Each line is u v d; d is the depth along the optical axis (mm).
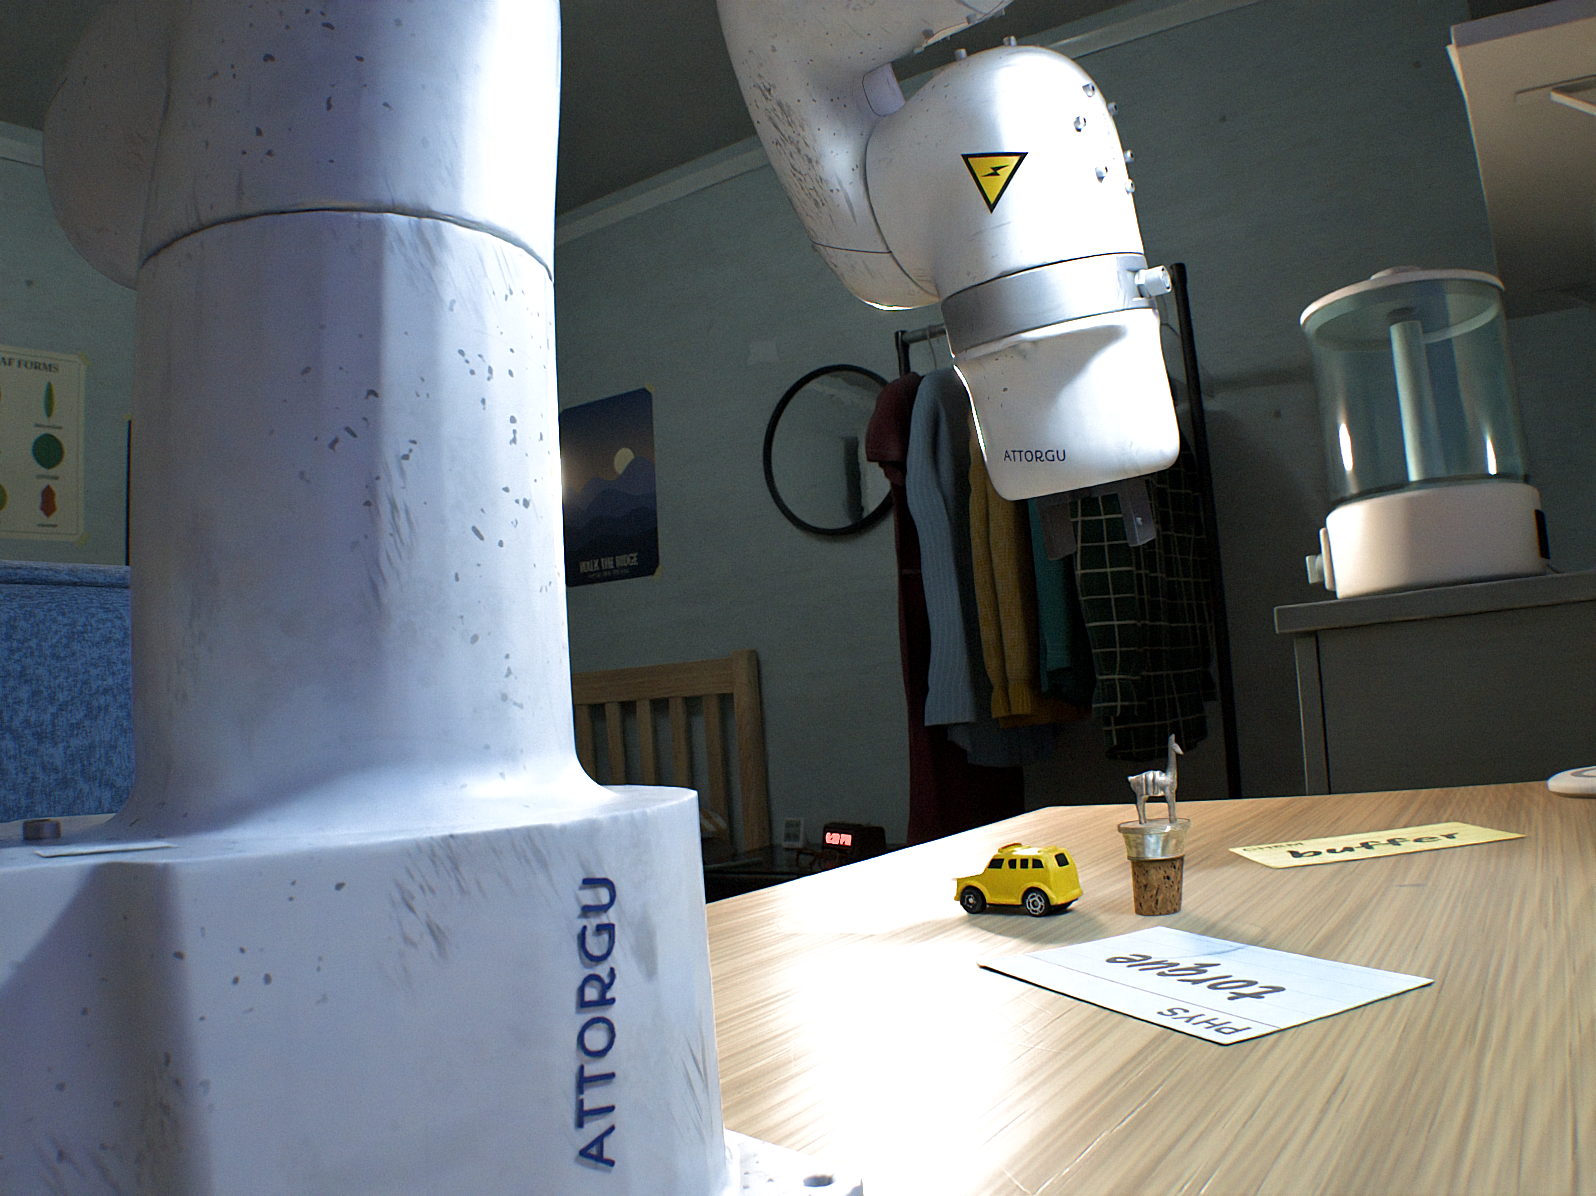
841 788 2759
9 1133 120
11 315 2399
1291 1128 211
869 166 427
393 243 186
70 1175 124
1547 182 1091
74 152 246
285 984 138
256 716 172
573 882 170
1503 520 888
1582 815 542
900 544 2142
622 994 174
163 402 183
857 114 439
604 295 3252
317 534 176
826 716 2791
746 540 2941
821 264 2852
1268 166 2257
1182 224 2357
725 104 2805
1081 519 1902
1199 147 2338
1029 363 414
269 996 137
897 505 2136
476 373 194
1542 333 1961
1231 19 2300
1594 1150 174
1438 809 640
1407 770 885
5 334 2385
